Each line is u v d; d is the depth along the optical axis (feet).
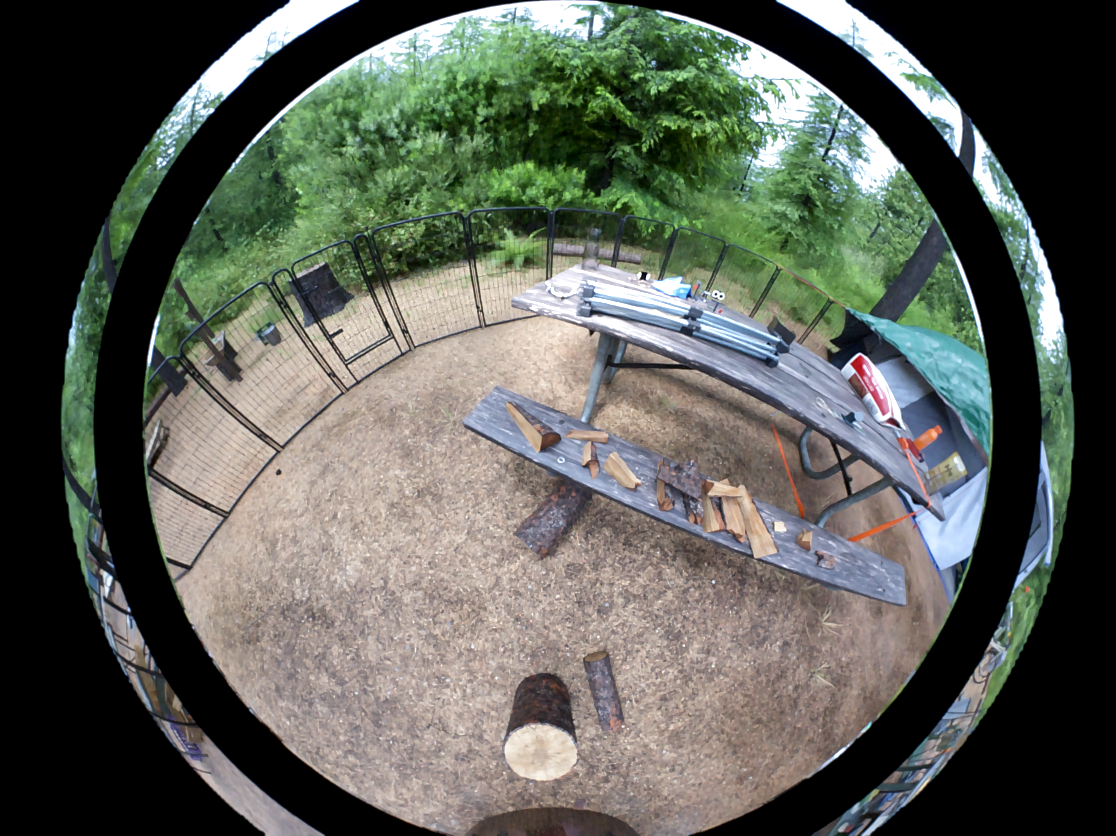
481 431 2.567
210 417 3.376
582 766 1.315
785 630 2.298
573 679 2.093
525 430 2.558
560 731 1.094
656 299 2.124
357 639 1.926
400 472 3.584
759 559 1.900
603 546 3.224
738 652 2.209
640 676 2.122
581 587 2.852
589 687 2.035
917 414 3.168
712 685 1.953
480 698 1.823
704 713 1.701
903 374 3.394
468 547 3.031
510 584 2.796
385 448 3.829
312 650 1.577
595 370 3.575
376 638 2.016
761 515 1.995
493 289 8.390
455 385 4.955
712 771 1.046
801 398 1.939
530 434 2.504
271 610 1.634
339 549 2.620
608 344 3.146
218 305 6.073
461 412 4.507
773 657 2.060
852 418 1.730
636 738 1.566
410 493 3.395
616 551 3.188
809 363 2.548
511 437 2.554
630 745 1.504
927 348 2.384
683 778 1.057
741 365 2.119
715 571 3.007
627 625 2.554
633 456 2.535
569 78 5.045
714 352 2.191
